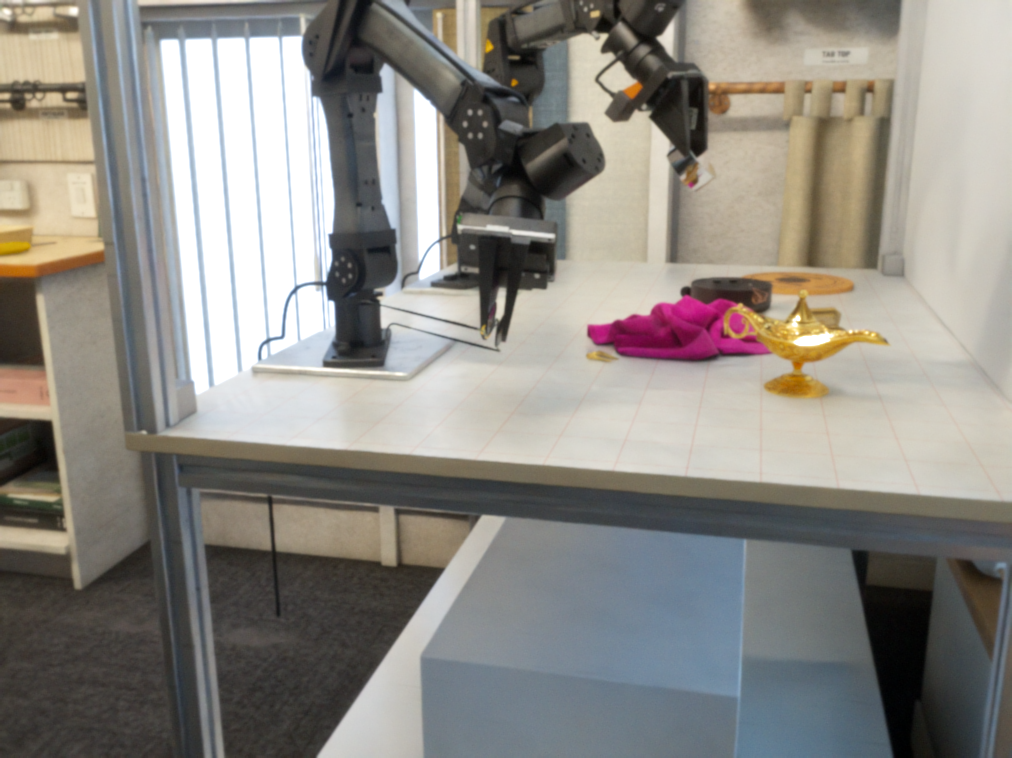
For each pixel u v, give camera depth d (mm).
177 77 2468
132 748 1818
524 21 1560
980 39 1349
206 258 2577
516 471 920
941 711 1619
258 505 2604
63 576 2486
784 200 2153
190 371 2666
